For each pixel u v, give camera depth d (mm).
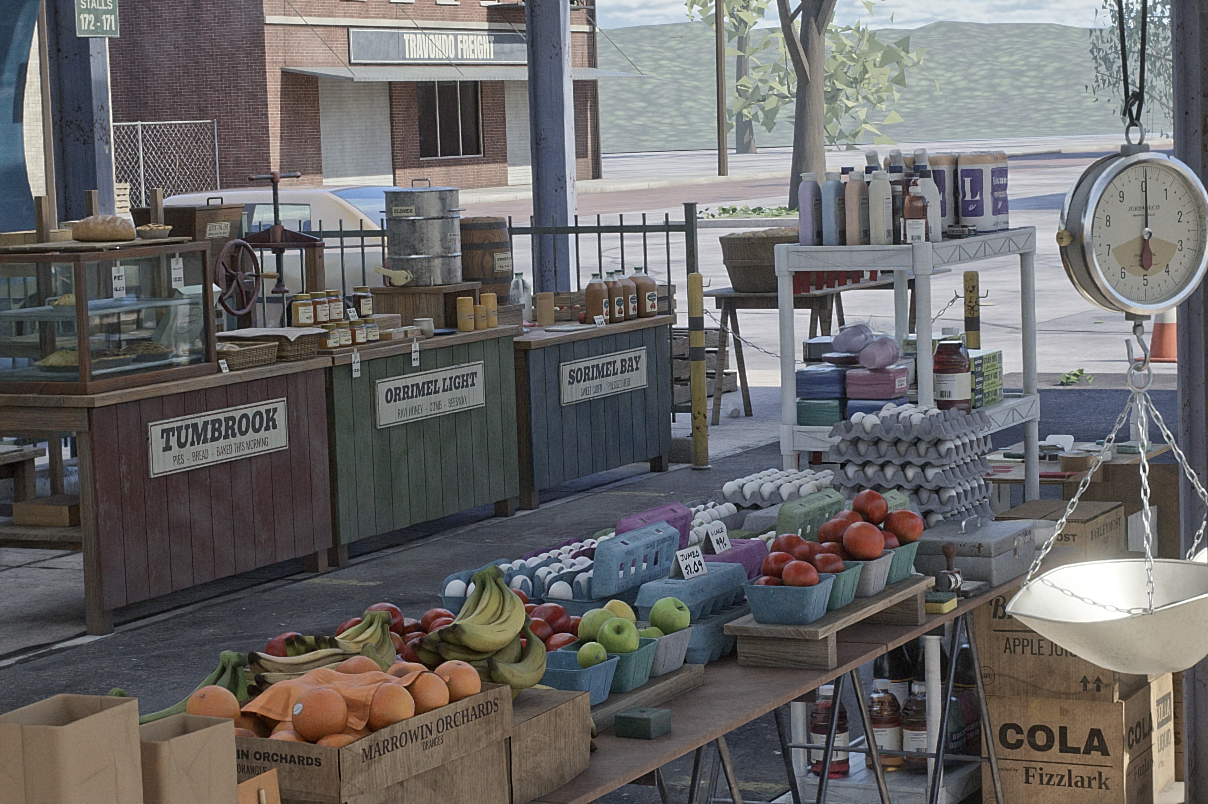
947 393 7123
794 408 6981
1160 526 7238
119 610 10544
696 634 5232
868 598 5411
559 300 13920
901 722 7166
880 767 6032
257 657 4210
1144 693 6892
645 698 4861
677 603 5033
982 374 7357
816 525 6132
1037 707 6823
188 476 10432
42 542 10177
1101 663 3563
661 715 4658
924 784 7003
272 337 11095
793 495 6481
